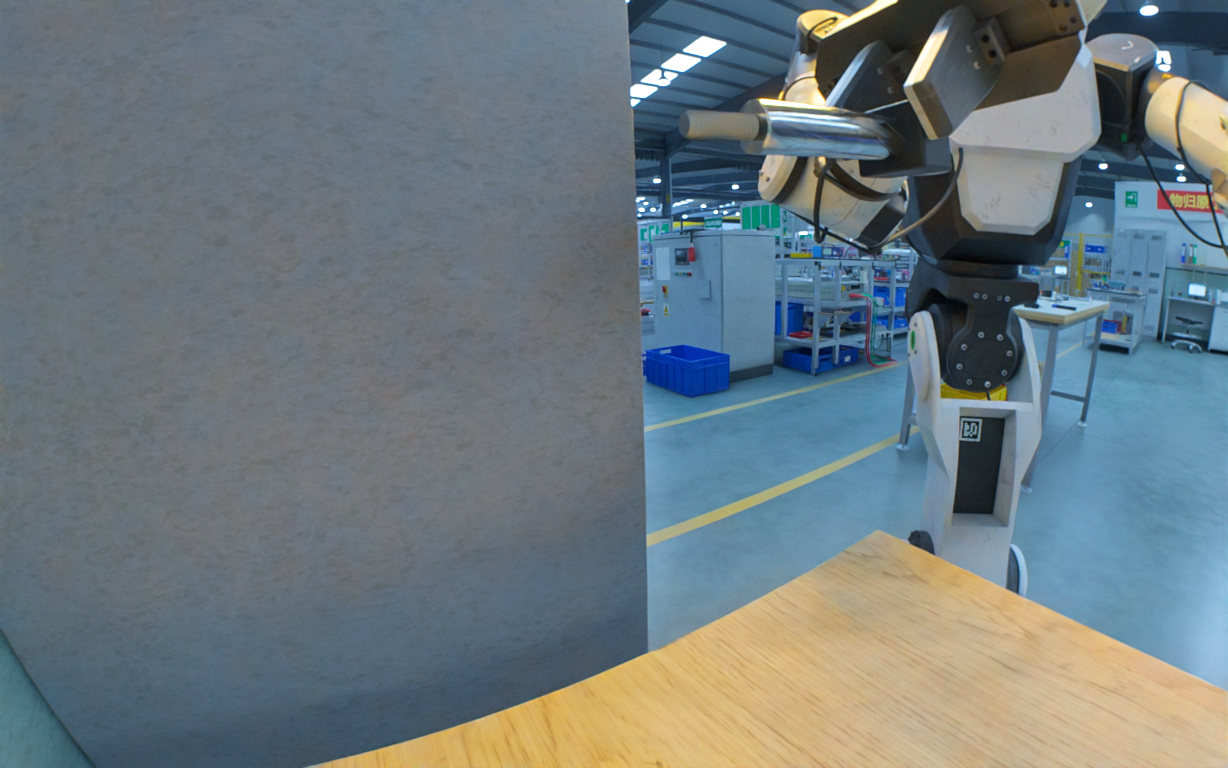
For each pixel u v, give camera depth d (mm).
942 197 498
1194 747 103
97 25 131
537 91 252
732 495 2134
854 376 4014
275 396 221
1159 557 1185
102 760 181
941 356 594
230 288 199
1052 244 467
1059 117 386
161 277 180
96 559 179
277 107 190
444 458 273
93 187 153
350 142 213
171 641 205
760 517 1931
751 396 3596
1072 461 2050
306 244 214
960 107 122
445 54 223
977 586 256
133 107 154
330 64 197
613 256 298
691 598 1476
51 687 163
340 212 219
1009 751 145
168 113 164
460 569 291
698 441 2788
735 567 1618
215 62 169
